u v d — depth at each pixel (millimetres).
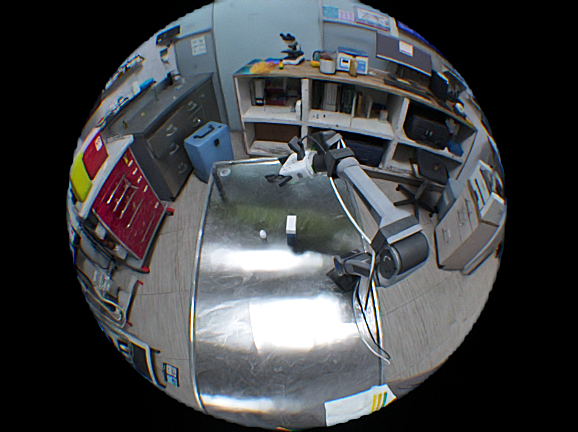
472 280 1377
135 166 1342
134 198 1385
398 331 1272
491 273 1313
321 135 529
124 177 1233
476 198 1012
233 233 820
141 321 1316
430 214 1863
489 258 1452
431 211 1820
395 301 1426
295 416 390
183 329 1332
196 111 2019
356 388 454
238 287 693
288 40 1435
